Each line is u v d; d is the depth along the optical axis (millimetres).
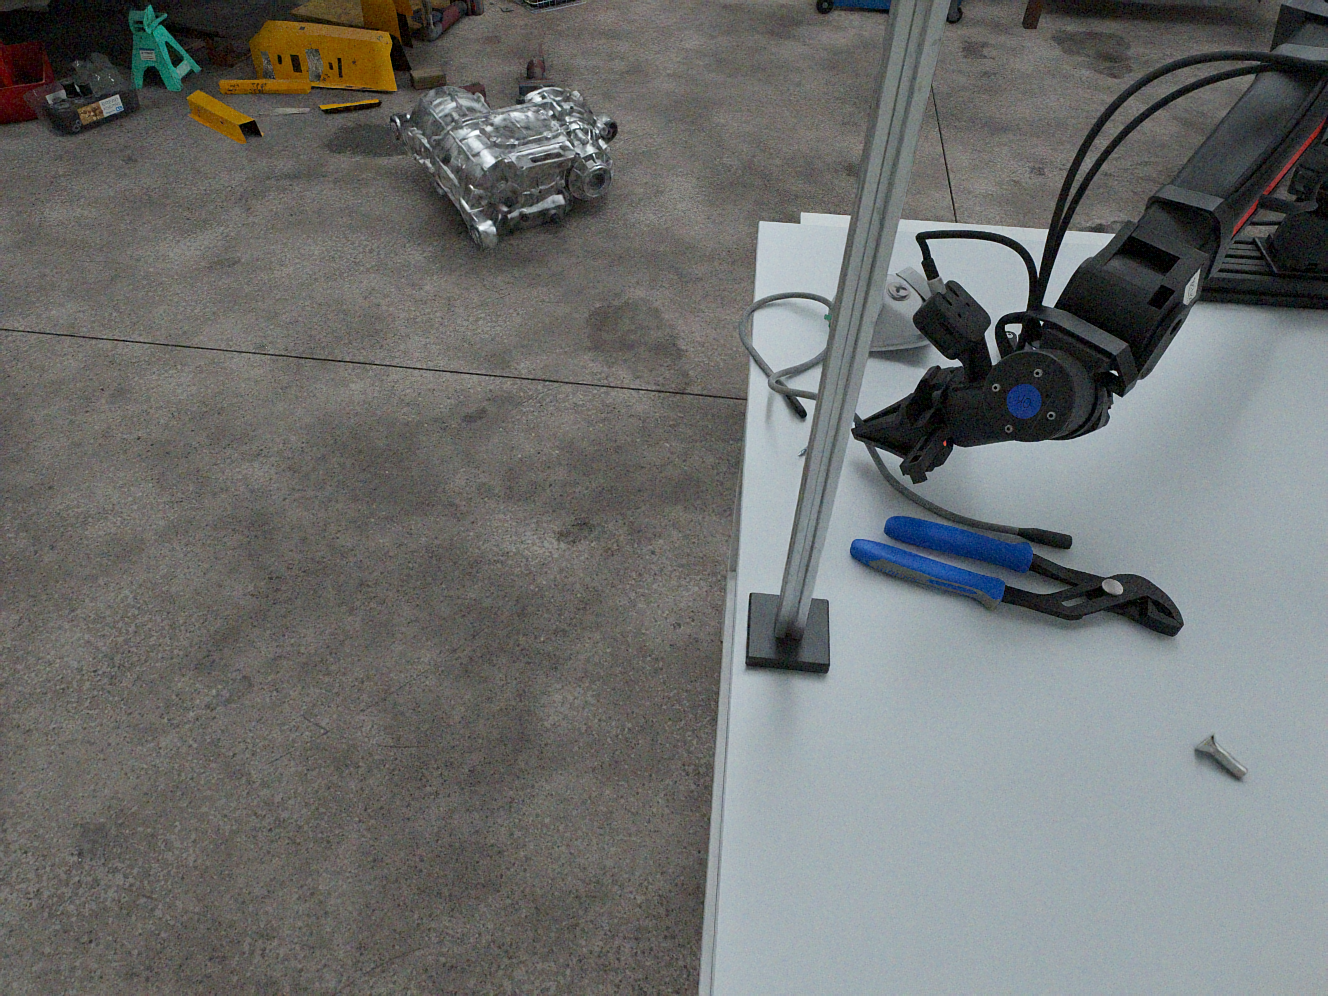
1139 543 752
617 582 1742
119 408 2052
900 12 355
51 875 1357
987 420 697
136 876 1358
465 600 1708
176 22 3485
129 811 1425
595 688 1585
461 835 1407
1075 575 717
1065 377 597
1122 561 738
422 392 2104
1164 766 618
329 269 2434
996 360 911
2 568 1743
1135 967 532
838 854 574
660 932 1316
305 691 1573
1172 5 3840
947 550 734
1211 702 652
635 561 1777
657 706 1564
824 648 664
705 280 2426
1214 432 844
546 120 2483
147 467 1929
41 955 1283
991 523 754
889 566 716
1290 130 597
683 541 1813
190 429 2010
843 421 511
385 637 1650
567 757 1497
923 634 688
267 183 2734
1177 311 614
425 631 1660
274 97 3126
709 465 1958
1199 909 555
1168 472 808
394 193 2706
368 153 2867
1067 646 682
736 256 2506
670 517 1856
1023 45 3528
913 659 673
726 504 1882
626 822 1425
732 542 1430
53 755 1486
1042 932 544
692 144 2941
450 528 1827
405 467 1941
